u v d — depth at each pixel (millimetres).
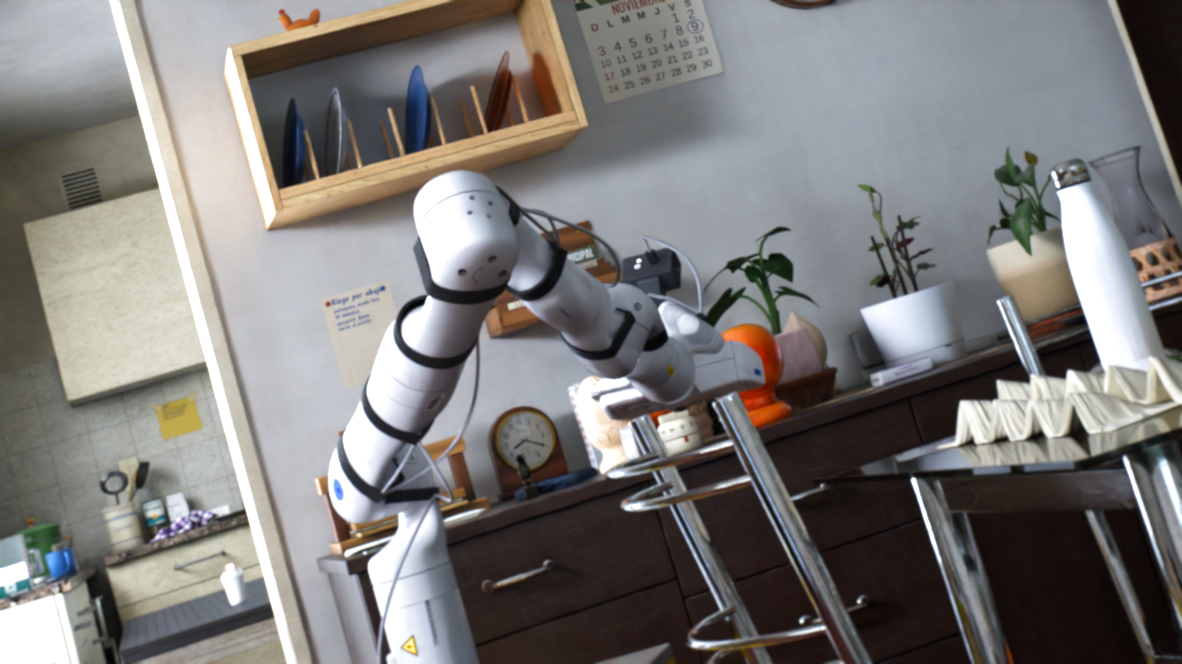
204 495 7639
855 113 3859
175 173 3584
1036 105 3932
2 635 4798
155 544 6975
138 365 7397
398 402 2173
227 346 3535
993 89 3923
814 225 3794
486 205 2033
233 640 4484
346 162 3657
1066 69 3961
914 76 3898
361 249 3627
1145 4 3857
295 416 3540
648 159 3763
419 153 3459
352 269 3616
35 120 7445
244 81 3431
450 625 2277
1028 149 3909
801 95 3847
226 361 3528
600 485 3066
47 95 7112
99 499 7566
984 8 3958
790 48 3864
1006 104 3921
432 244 2027
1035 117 3926
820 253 3784
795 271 3768
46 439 7578
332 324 3585
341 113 3492
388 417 2194
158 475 7624
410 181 3531
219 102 3638
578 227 2121
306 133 3478
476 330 2115
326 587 3486
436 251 2020
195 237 3565
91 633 6150
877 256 3804
